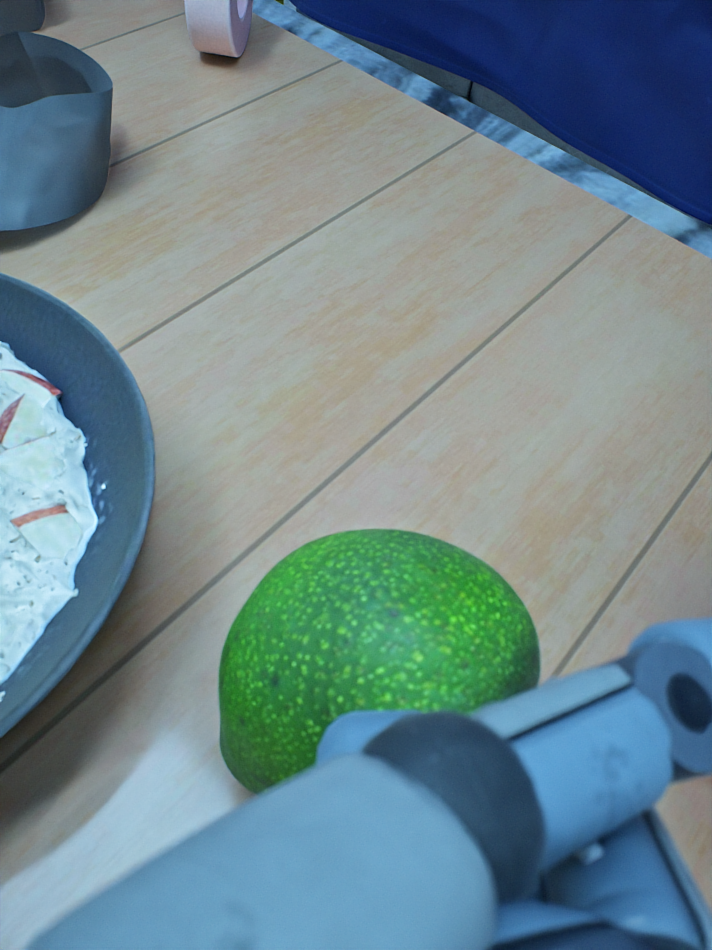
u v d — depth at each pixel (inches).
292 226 13.53
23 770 7.78
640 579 9.97
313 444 10.69
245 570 9.41
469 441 11.04
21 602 7.45
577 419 11.53
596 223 14.63
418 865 2.01
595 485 10.81
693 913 2.51
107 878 7.29
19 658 7.20
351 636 5.15
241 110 15.62
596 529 10.36
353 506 10.15
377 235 13.65
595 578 9.90
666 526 10.52
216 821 2.20
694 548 10.36
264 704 5.49
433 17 17.10
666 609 9.74
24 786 7.69
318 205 13.99
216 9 15.12
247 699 5.66
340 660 5.12
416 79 17.42
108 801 7.70
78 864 7.34
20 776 7.74
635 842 2.93
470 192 14.78
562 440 11.25
